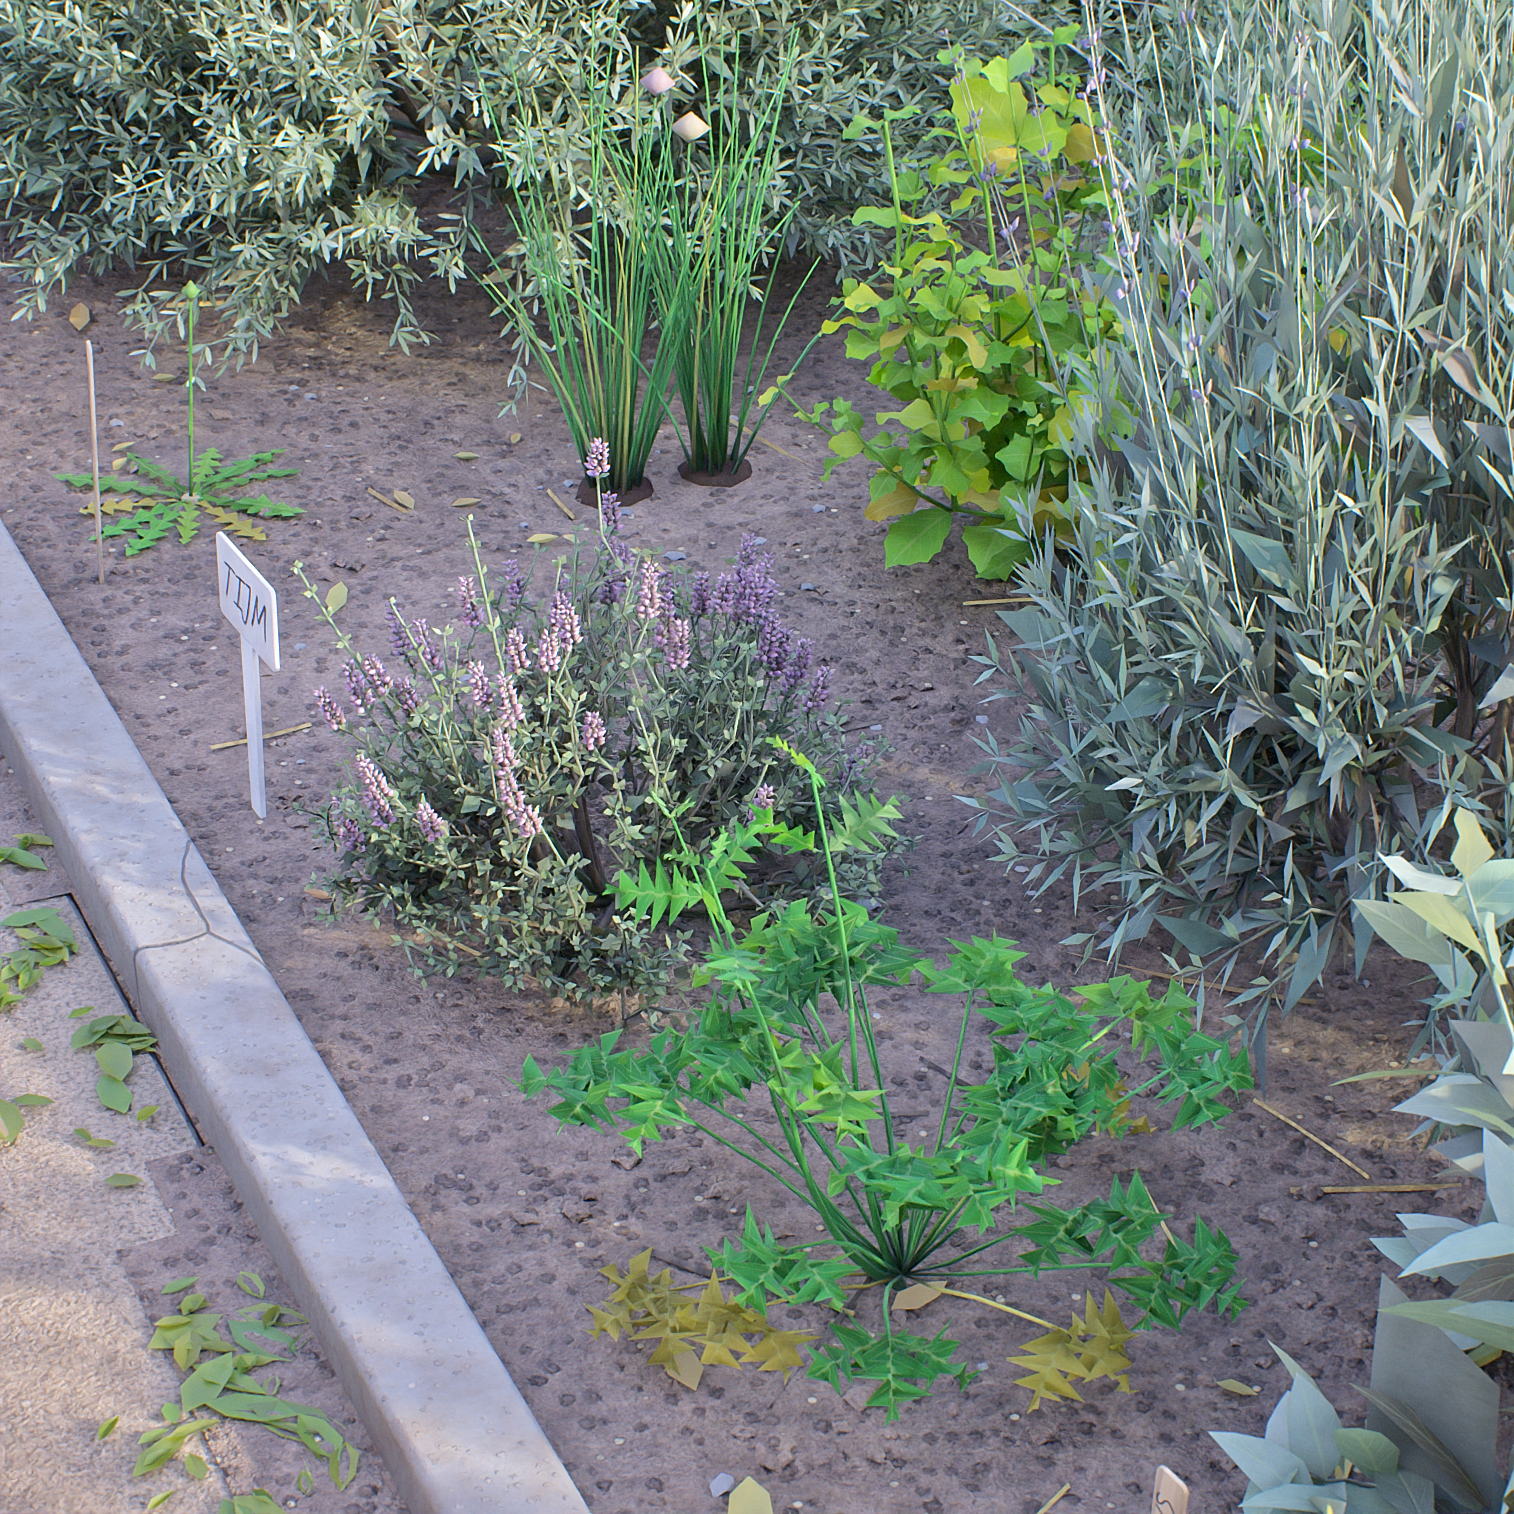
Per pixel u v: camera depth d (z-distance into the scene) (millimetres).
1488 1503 1516
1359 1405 1629
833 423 2150
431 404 2479
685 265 2297
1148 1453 1599
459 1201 1741
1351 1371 1649
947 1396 1631
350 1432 1612
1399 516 1679
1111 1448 1602
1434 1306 1489
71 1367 1651
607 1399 1629
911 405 2172
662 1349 1625
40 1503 1576
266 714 2128
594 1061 1706
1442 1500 1559
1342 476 1718
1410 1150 1783
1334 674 1670
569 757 1822
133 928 1888
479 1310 1675
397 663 2170
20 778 2064
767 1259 1549
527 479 2387
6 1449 1605
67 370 2513
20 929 1944
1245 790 1764
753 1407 1623
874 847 2013
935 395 2154
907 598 2247
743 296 2377
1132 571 1777
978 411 2160
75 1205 1750
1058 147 2106
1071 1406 1624
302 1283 1671
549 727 1918
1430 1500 1516
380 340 2558
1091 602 1800
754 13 2490
